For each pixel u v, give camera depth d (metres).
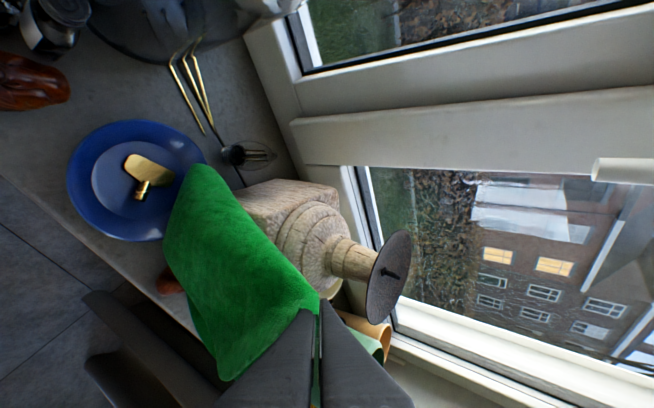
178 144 0.246
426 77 0.233
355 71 0.263
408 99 0.253
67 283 0.882
